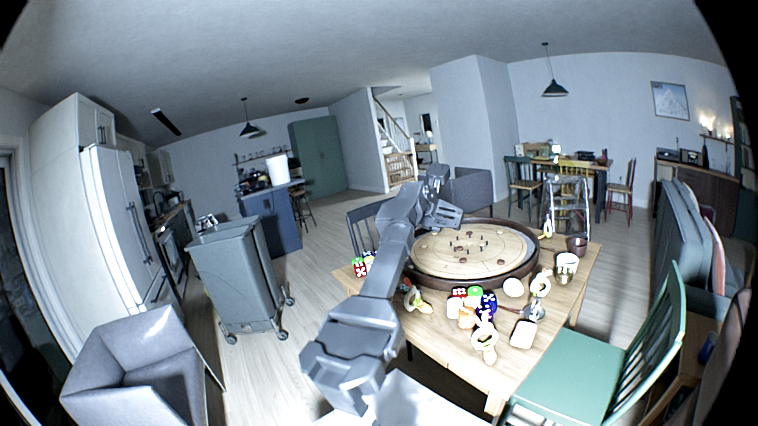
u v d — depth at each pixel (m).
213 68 2.142
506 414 0.675
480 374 0.503
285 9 1.468
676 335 0.181
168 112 2.890
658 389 0.345
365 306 0.320
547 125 3.587
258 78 3.029
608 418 0.312
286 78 3.417
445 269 0.967
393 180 6.094
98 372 0.596
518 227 1.156
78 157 0.874
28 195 0.573
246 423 1.069
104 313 1.077
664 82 1.226
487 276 0.858
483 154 3.928
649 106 1.684
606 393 0.423
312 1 1.444
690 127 1.032
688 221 0.512
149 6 0.727
